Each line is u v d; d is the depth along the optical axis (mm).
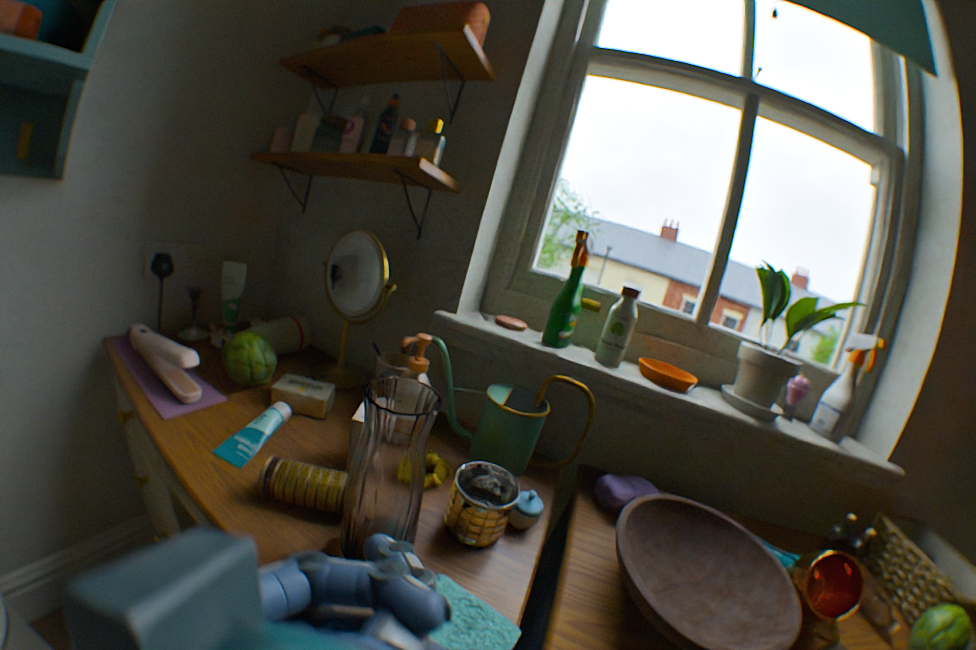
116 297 440
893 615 158
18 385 249
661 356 621
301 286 785
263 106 612
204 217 591
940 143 252
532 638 299
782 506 435
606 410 549
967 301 241
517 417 447
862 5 246
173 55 362
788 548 351
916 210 348
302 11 557
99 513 413
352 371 650
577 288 569
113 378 459
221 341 529
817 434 430
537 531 372
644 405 509
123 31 248
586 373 517
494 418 462
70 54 126
